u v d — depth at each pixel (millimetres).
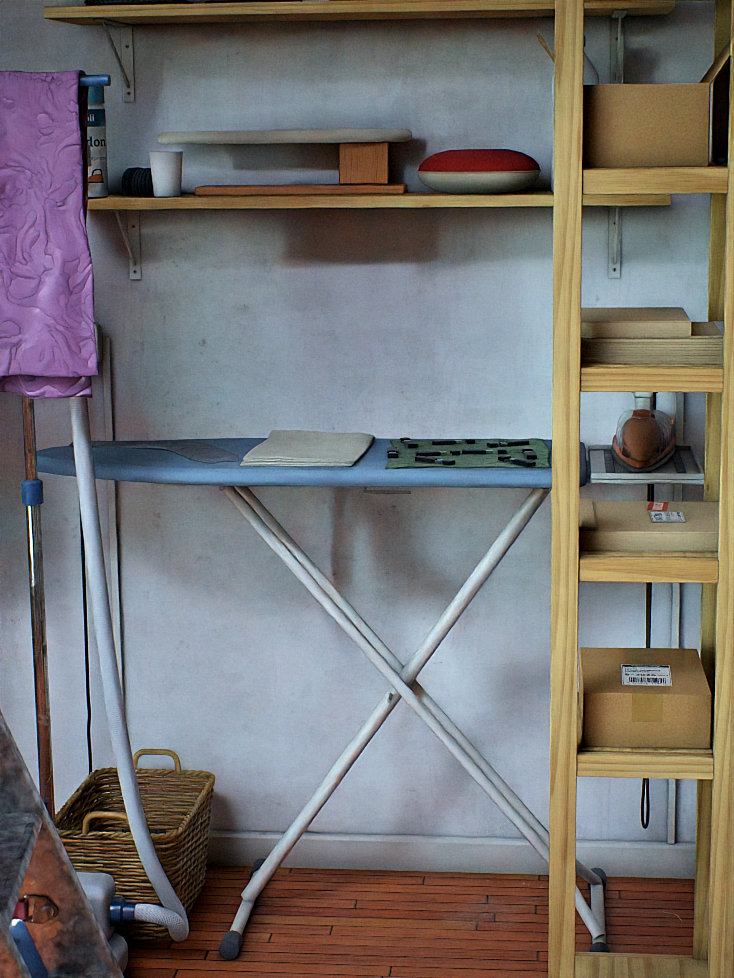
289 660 3651
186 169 3485
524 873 3673
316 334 3521
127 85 3454
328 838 3701
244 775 3707
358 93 3427
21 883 2350
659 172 2602
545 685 3609
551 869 2814
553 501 2705
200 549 3625
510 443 3355
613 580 2721
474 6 3143
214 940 3392
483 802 3668
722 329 2771
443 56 3399
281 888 3620
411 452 3309
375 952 3335
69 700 3713
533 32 3375
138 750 3650
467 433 3529
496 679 3617
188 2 3377
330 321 3514
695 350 2685
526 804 3660
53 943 2601
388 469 3159
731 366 2642
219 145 3470
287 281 3507
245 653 3657
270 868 3473
